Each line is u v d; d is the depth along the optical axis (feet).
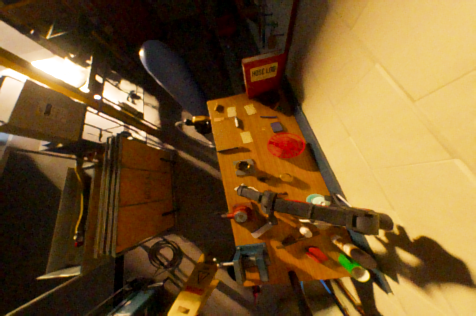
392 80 1.035
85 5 8.084
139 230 3.827
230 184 2.663
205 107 6.145
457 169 0.831
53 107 3.429
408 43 0.885
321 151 2.302
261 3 2.928
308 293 4.229
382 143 1.249
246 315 4.264
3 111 2.826
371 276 1.901
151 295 4.162
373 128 1.293
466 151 0.777
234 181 2.671
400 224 1.305
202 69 7.965
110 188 3.690
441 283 1.103
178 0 8.463
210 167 5.978
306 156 2.635
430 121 0.892
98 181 3.897
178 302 3.196
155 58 3.707
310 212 1.007
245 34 4.480
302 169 2.568
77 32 4.706
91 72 4.620
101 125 7.651
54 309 5.049
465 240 0.888
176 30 9.533
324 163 2.274
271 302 4.280
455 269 0.985
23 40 12.207
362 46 1.179
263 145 2.826
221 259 4.660
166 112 7.306
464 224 0.871
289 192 2.472
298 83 2.473
